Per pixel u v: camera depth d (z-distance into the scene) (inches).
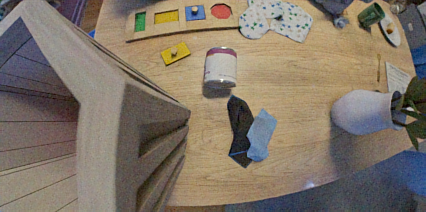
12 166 3.89
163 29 14.97
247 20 15.37
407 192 38.49
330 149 14.00
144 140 4.31
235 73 12.60
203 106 14.59
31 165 4.94
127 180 2.24
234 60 12.53
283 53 15.23
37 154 5.48
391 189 39.42
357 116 10.17
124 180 2.13
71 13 48.98
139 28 15.35
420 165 40.02
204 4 15.34
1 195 2.70
